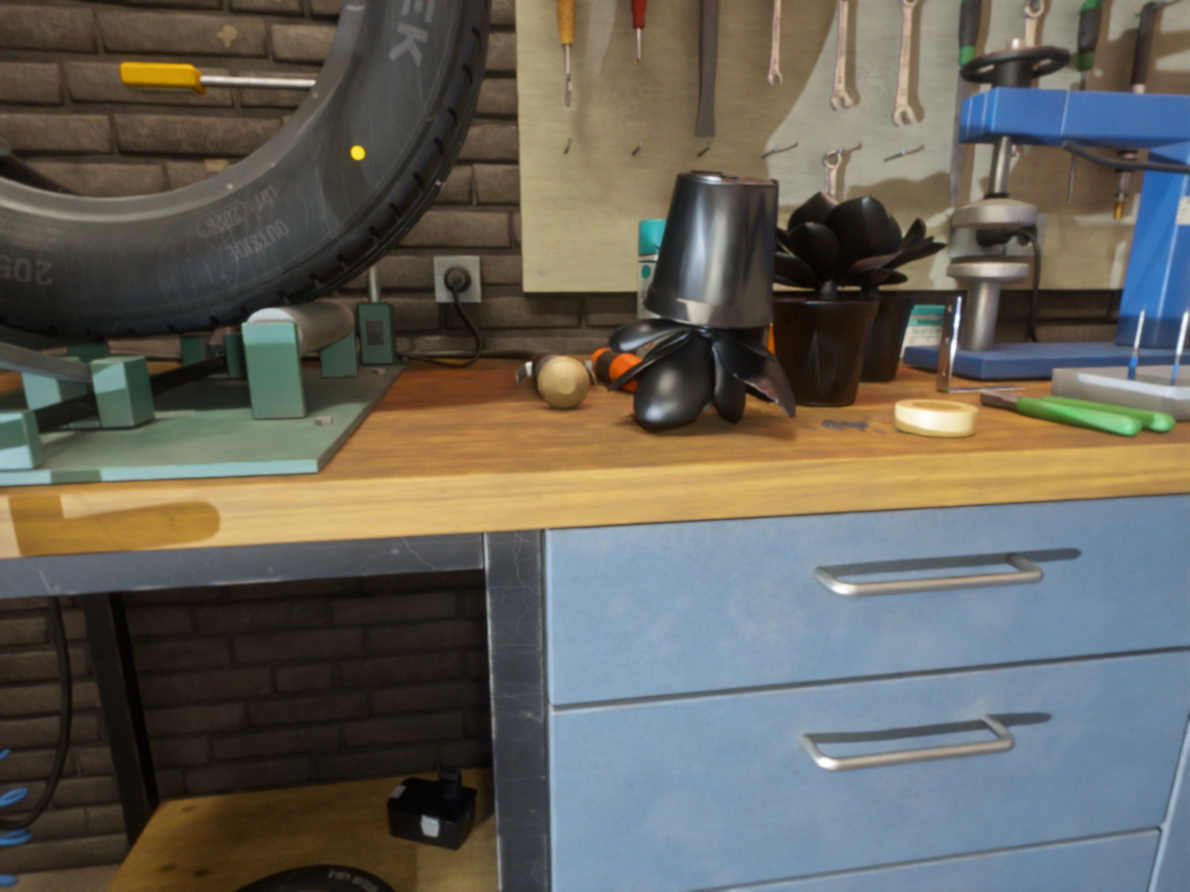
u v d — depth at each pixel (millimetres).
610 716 512
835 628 523
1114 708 586
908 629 534
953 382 811
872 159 1116
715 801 545
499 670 500
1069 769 595
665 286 509
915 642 538
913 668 544
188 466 419
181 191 554
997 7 1089
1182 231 853
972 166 1144
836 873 587
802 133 1089
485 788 1198
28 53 928
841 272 640
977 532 522
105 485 409
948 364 726
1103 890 637
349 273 631
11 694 1129
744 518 492
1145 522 544
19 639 1111
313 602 1170
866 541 509
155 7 940
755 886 575
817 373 641
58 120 950
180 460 426
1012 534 527
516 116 1040
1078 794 603
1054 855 617
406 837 1086
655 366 545
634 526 479
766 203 478
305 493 418
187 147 980
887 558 515
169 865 1041
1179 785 621
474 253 1078
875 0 1058
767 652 519
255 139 991
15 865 1202
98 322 549
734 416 557
